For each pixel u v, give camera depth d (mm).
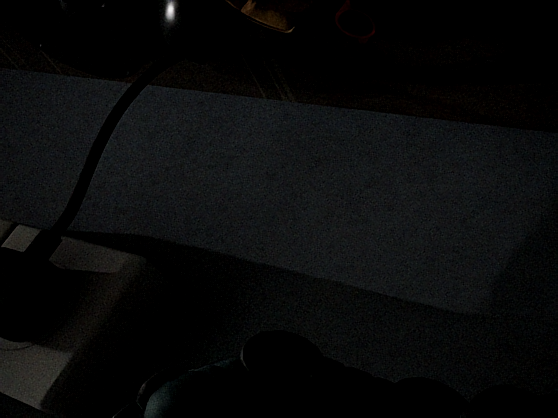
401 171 361
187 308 349
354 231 347
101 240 396
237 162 401
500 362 285
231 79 403
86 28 382
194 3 273
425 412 113
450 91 333
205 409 106
